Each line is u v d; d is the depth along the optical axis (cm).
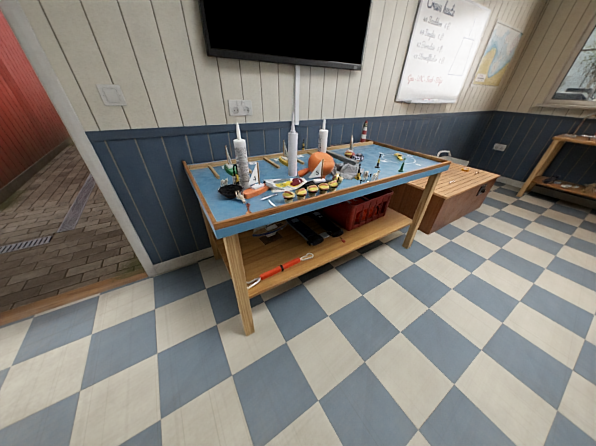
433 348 113.8
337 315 128.5
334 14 126.5
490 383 100.9
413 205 207.9
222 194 88.0
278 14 111.6
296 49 124.6
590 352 114.6
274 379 99.5
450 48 199.0
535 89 276.7
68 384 95.3
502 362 109.0
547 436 85.9
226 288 142.9
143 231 132.9
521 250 188.0
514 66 285.0
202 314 126.2
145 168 117.5
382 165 138.2
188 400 91.9
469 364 107.6
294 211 86.6
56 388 93.9
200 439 81.9
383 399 94.4
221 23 101.2
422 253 180.2
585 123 251.6
